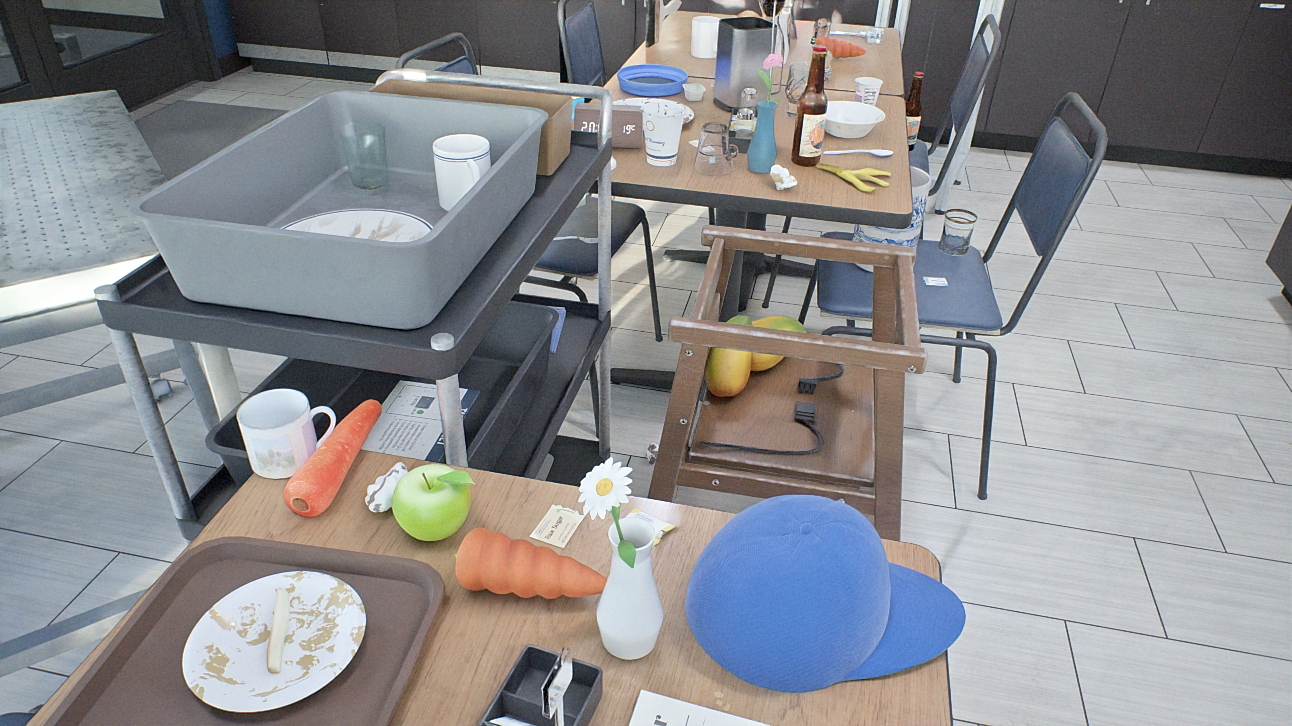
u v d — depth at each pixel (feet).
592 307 5.841
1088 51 12.313
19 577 5.971
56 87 12.464
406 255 3.209
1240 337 9.100
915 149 9.140
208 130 13.157
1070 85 12.596
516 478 3.289
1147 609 6.038
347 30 14.715
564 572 2.724
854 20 12.739
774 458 4.706
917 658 2.614
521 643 2.669
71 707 2.375
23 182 5.073
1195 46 12.003
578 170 4.883
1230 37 11.859
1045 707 5.371
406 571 2.830
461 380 5.151
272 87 15.047
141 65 13.925
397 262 3.225
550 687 1.932
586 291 9.486
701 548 3.020
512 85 5.282
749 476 4.651
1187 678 5.578
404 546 2.986
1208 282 10.102
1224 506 6.935
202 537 2.992
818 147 5.947
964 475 7.150
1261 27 11.722
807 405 5.044
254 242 3.298
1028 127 13.022
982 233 11.019
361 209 4.153
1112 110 12.655
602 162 4.998
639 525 2.505
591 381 7.144
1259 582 6.277
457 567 2.737
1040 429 7.693
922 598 2.767
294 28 14.896
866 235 6.661
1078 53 12.353
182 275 3.482
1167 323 9.294
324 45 14.946
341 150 4.701
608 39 13.633
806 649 2.484
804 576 2.498
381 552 2.960
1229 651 5.764
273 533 3.017
